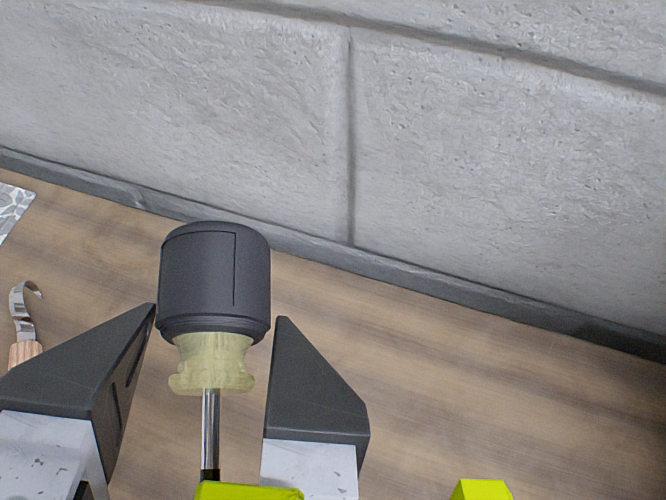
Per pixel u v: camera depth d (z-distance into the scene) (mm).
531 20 199
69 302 382
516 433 324
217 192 404
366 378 346
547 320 394
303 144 318
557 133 242
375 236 378
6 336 368
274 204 390
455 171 291
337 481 112
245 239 165
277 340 157
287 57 263
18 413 114
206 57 282
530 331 360
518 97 233
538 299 373
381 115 274
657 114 213
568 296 355
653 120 216
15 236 416
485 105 244
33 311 378
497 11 201
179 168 393
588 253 309
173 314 153
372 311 372
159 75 309
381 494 307
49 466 108
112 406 133
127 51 299
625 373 341
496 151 267
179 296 156
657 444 315
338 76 264
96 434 120
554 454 315
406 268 404
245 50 268
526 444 320
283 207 389
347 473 114
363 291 381
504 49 217
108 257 402
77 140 411
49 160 467
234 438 327
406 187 318
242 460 320
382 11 220
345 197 355
